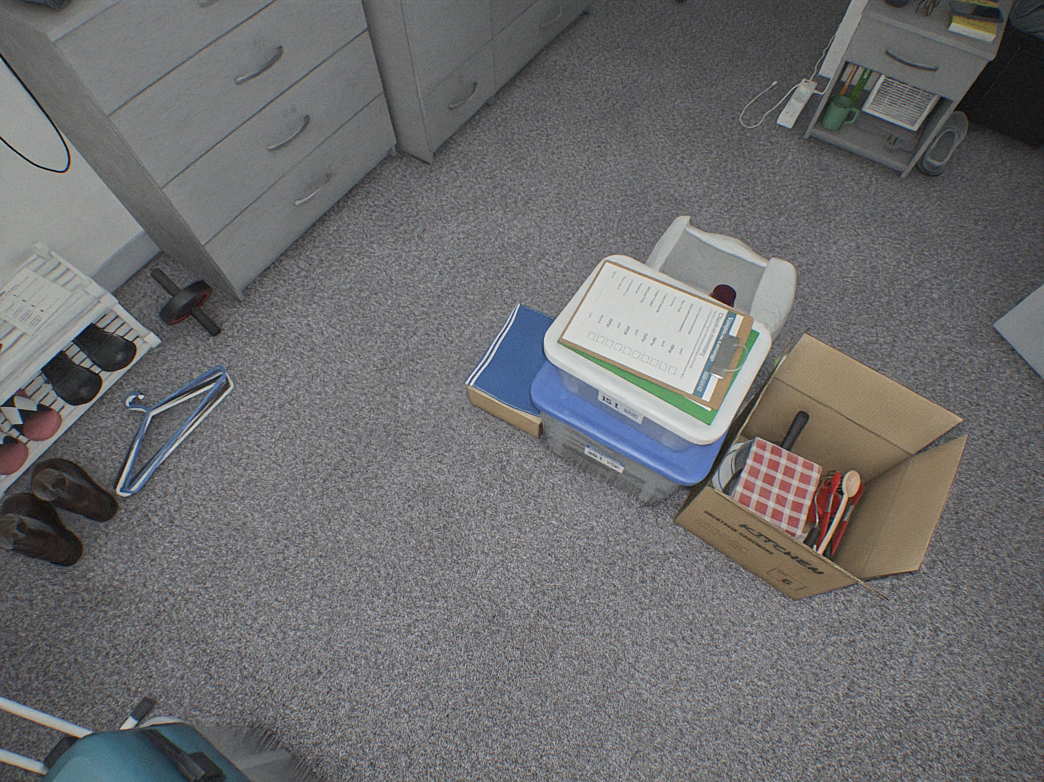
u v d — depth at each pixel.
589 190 1.951
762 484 1.182
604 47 2.344
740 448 1.391
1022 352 1.607
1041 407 1.545
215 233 1.518
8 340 1.356
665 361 1.050
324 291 1.766
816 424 1.285
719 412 1.017
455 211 1.914
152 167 1.275
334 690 1.249
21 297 1.417
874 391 1.112
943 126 1.910
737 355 1.055
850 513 1.275
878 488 1.233
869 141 1.980
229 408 1.581
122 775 0.652
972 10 1.558
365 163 1.897
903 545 0.989
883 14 1.599
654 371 1.041
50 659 1.277
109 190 1.628
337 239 1.865
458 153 2.048
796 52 2.323
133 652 1.286
